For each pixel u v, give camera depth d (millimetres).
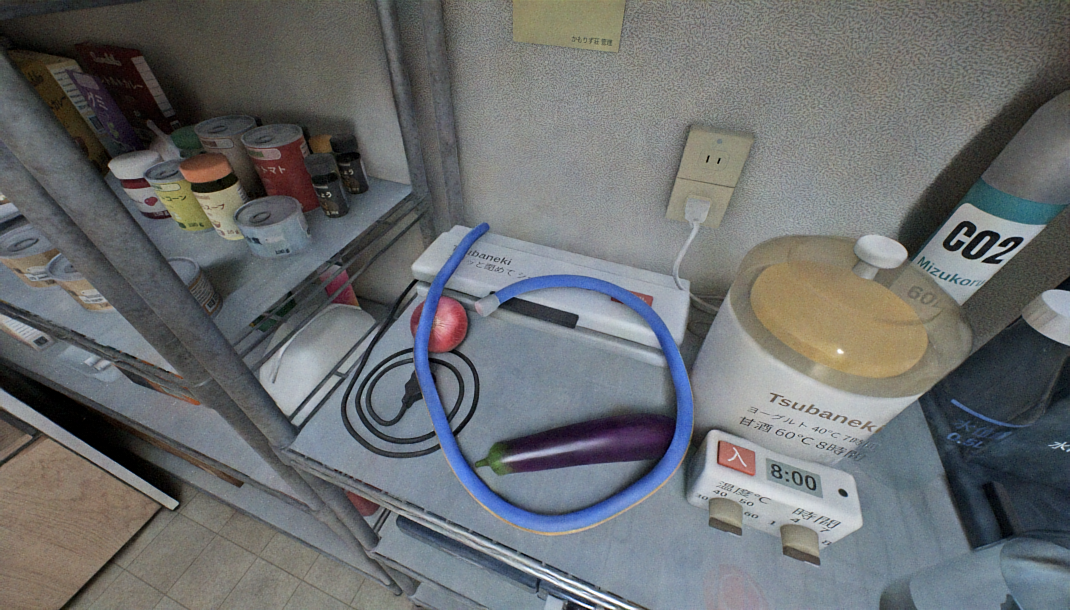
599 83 490
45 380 785
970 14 348
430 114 600
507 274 544
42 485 881
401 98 556
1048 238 429
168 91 772
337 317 736
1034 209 337
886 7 363
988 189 355
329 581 1069
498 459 389
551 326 534
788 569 616
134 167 539
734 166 475
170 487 1235
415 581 1072
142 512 1099
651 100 481
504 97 543
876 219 476
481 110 567
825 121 433
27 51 769
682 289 536
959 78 376
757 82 433
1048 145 317
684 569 597
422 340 458
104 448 1320
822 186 475
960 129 398
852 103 416
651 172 537
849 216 485
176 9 643
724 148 466
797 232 519
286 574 1078
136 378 744
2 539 842
